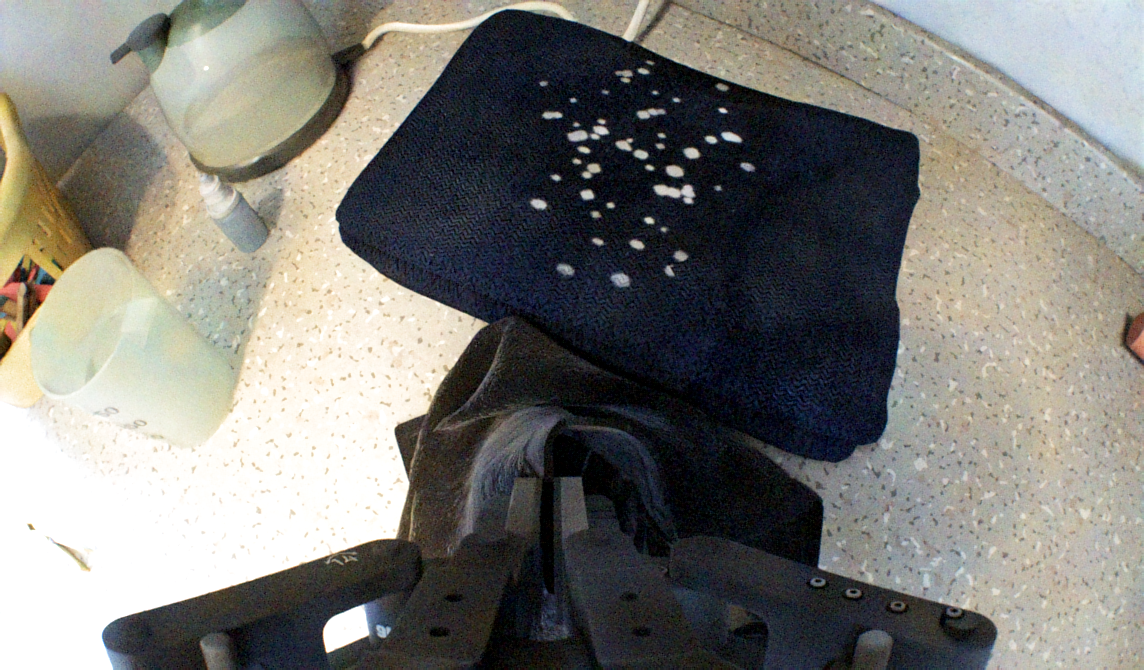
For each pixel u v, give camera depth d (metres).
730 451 0.234
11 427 0.287
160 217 0.345
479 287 0.253
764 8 0.342
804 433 0.226
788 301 0.225
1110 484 0.221
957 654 0.057
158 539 0.253
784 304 0.225
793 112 0.280
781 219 0.249
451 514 0.232
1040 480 0.230
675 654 0.060
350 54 0.371
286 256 0.318
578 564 0.096
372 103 0.365
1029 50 0.246
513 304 0.250
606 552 0.100
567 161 0.274
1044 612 0.201
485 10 0.399
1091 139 0.246
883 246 0.246
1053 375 0.252
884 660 0.063
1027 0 0.223
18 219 0.225
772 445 0.246
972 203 0.301
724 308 0.226
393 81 0.372
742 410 0.234
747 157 0.269
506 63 0.307
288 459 0.268
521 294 0.247
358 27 0.406
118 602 0.238
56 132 0.361
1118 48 0.196
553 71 0.301
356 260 0.313
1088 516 0.216
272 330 0.299
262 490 0.262
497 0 0.404
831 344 0.220
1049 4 0.214
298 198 0.336
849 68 0.338
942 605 0.069
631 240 0.246
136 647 0.058
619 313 0.237
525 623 0.104
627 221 0.251
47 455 0.277
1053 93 0.254
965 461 0.240
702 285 0.230
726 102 0.288
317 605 0.081
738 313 0.224
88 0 0.321
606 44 0.308
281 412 0.279
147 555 0.249
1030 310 0.269
